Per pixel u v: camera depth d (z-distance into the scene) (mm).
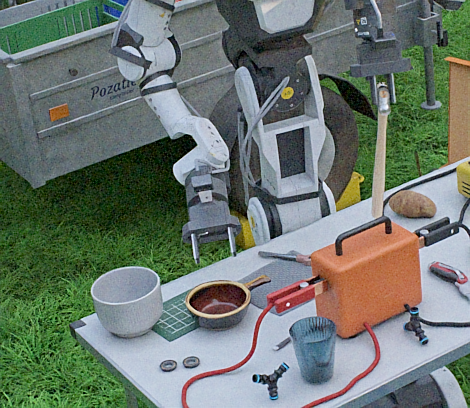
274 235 3321
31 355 4061
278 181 3235
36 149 4073
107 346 2811
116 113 4202
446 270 2880
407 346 2691
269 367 2681
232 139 4272
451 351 2663
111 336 2842
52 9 4677
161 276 4377
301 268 2991
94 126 4176
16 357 4052
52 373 3981
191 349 2767
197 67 4303
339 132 4506
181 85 4286
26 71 3990
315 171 3259
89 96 4131
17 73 3955
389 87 2818
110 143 4228
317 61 4548
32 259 4557
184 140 5178
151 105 3076
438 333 2718
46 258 4534
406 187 3247
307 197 3286
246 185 3315
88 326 2885
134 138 4268
